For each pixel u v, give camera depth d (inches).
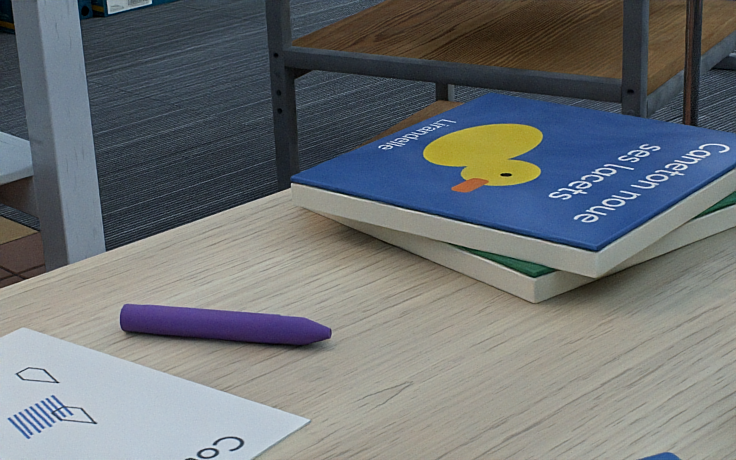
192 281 25.66
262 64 113.64
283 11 75.90
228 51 117.79
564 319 23.60
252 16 128.78
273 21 76.06
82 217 63.15
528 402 21.08
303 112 101.38
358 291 24.96
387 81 107.73
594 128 29.02
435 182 26.49
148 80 110.72
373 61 73.92
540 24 79.24
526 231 24.20
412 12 83.07
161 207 85.07
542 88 69.89
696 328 23.09
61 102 61.12
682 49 73.27
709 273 25.05
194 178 89.54
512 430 20.35
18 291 25.57
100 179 90.10
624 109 68.24
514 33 77.67
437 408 21.02
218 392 21.69
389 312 24.12
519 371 21.98
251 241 27.29
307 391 21.67
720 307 23.77
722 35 77.80
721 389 21.20
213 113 102.06
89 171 62.87
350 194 26.36
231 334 23.17
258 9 131.21
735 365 21.87
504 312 23.94
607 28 77.82
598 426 20.35
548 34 77.17
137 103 105.13
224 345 23.23
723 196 26.68
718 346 22.48
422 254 26.18
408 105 101.89
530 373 21.91
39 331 24.01
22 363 22.86
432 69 72.43
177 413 21.14
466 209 25.16
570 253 23.78
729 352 22.27
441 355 22.59
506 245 24.53
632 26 66.72
